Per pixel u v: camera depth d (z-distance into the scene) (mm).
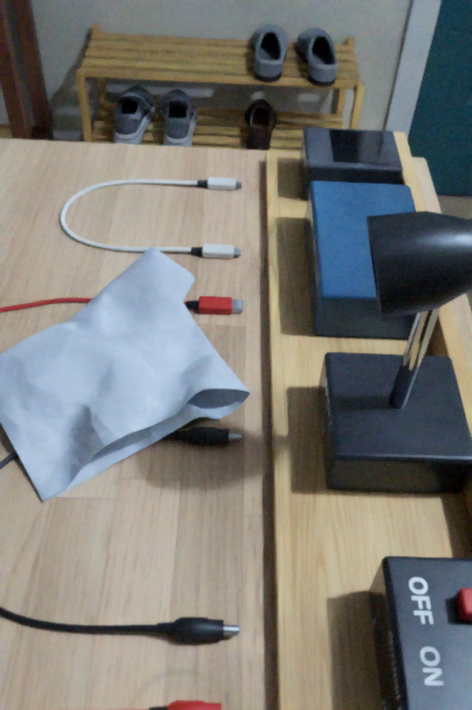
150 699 381
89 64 1745
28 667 389
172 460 484
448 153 2158
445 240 348
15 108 1765
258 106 1904
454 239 349
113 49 1817
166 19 1871
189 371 519
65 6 1850
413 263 347
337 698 374
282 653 389
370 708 372
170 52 1821
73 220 657
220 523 454
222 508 461
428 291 353
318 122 1989
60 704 377
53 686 383
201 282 607
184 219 666
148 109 1930
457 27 1877
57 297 587
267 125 1938
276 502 452
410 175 657
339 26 1879
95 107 2060
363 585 417
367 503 455
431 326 401
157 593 421
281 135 1938
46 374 502
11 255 620
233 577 429
